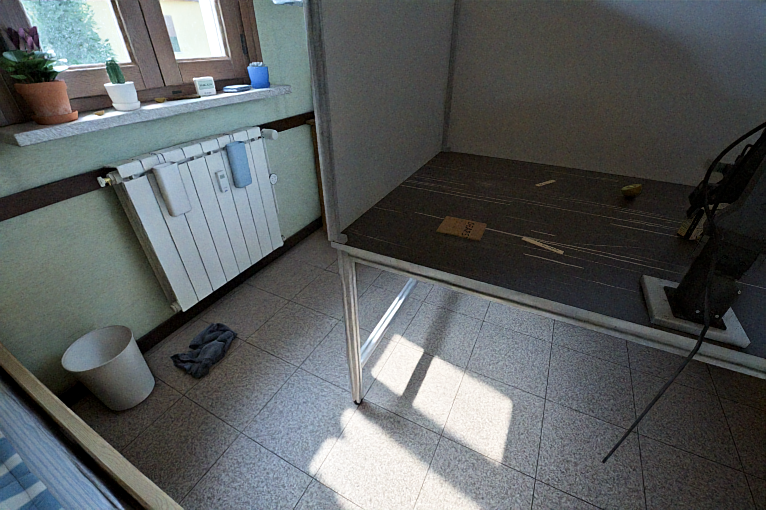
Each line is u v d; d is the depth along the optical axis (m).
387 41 0.809
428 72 1.101
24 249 0.964
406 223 0.882
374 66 0.784
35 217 0.969
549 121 1.233
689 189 1.103
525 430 1.120
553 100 1.192
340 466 1.025
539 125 1.255
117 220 1.180
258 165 1.550
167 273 1.279
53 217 1.009
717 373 1.302
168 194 1.160
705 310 0.496
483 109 1.314
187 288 1.377
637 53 1.023
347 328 0.978
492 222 0.888
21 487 0.483
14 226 0.930
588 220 0.901
